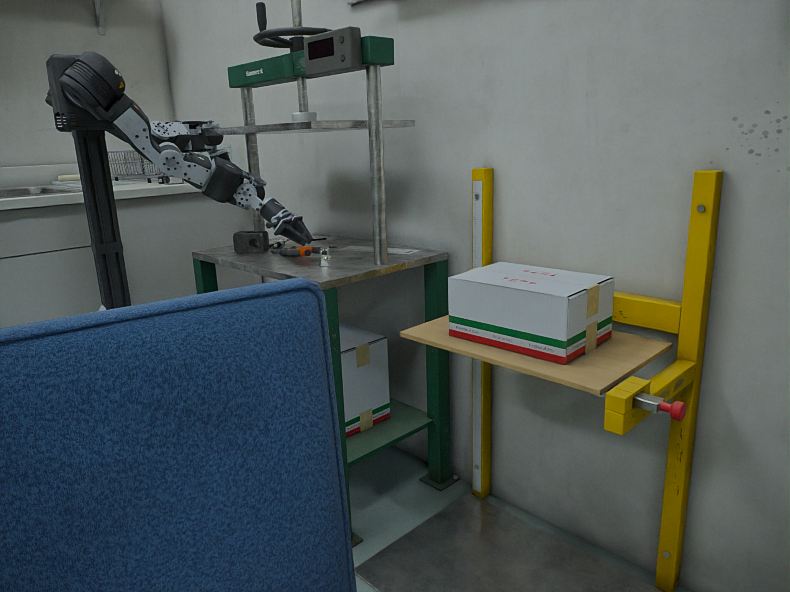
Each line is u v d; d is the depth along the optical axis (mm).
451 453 1843
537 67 1363
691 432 1249
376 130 1419
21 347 468
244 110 1809
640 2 1173
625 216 1284
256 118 2248
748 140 1087
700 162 1154
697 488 1293
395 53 1670
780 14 1014
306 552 625
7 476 463
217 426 557
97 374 494
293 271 1473
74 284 1946
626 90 1228
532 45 1360
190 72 2544
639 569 1429
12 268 1816
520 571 1430
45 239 1866
